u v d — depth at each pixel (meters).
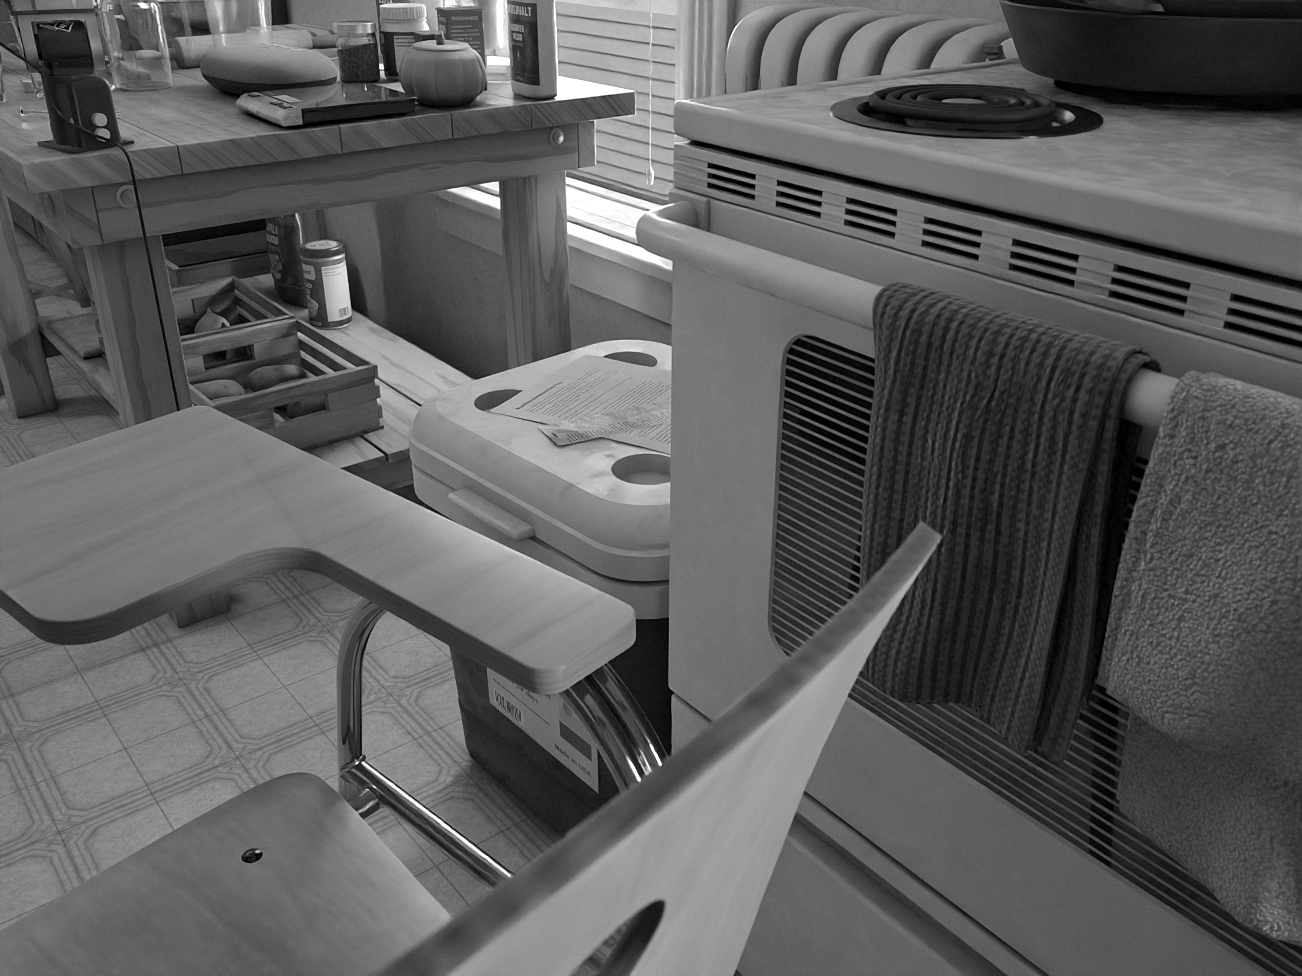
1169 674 0.597
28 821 1.527
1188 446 0.567
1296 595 0.539
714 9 1.883
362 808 0.935
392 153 1.823
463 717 1.557
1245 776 0.625
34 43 1.479
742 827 0.414
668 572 1.157
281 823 0.899
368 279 3.255
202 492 0.857
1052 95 0.961
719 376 0.953
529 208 2.059
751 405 0.932
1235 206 0.622
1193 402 0.561
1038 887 0.830
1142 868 0.756
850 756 0.956
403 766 1.624
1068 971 0.830
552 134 1.989
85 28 1.541
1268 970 0.703
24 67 2.255
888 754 0.918
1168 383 0.582
